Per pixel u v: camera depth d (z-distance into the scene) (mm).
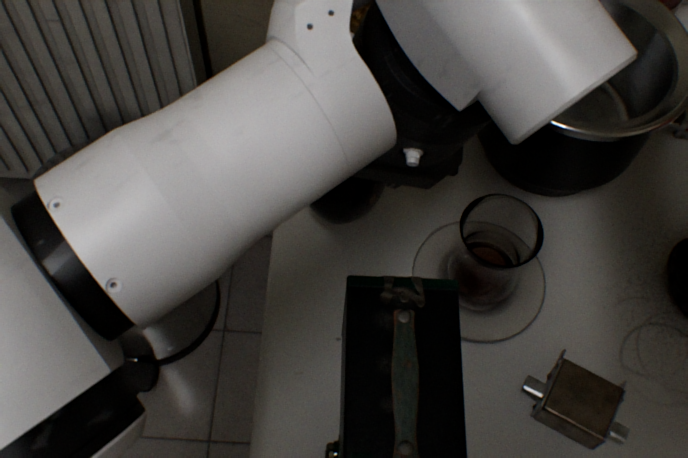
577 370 553
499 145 611
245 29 1104
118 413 245
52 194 267
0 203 266
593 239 641
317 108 282
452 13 312
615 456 553
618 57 301
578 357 589
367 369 472
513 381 577
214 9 1071
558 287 618
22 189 1490
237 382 1320
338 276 614
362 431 453
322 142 285
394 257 625
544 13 298
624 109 661
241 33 1112
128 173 267
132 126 283
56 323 245
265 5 1060
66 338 245
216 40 1128
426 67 347
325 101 283
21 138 1194
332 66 284
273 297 603
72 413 232
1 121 1165
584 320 604
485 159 676
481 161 675
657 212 657
